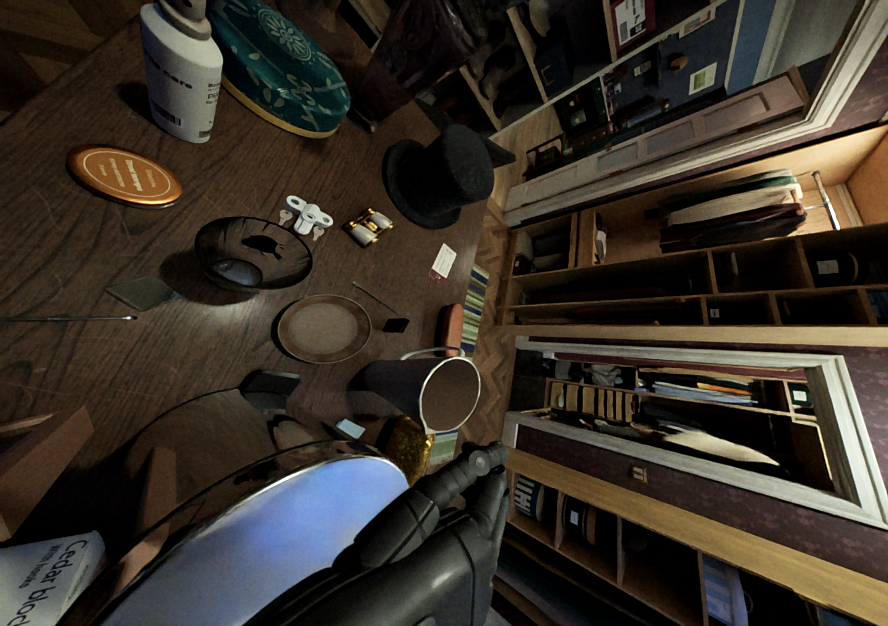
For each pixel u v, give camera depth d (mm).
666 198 2058
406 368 368
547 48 1146
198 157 303
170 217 283
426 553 86
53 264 227
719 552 1241
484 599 92
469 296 2266
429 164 472
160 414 270
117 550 115
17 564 196
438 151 448
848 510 1306
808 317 1651
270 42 308
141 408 261
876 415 1371
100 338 244
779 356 1657
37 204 222
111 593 94
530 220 2808
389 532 89
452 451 1981
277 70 313
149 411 265
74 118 239
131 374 257
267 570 125
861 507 1287
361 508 164
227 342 315
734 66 3919
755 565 1179
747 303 1627
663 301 1801
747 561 1200
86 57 246
